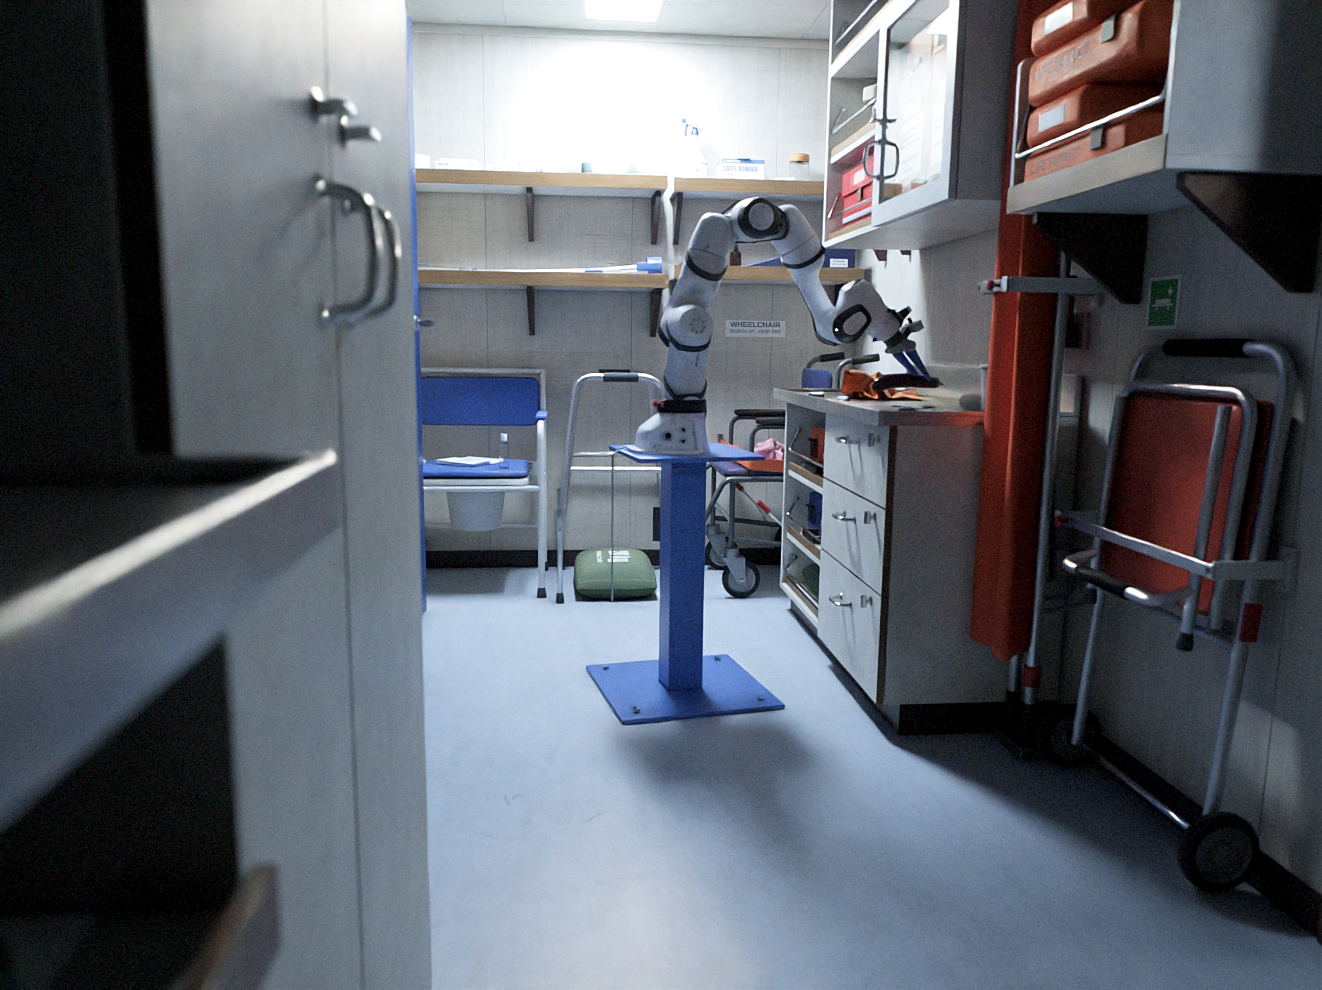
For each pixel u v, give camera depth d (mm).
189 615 273
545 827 1968
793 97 4042
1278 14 1531
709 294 2599
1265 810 1755
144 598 244
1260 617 1706
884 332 2702
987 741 2425
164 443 470
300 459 440
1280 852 1718
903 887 1766
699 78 3994
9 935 436
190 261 490
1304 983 1511
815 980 1505
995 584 2333
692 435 2595
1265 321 1750
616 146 4005
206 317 511
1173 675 2019
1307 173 1585
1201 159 1556
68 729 206
